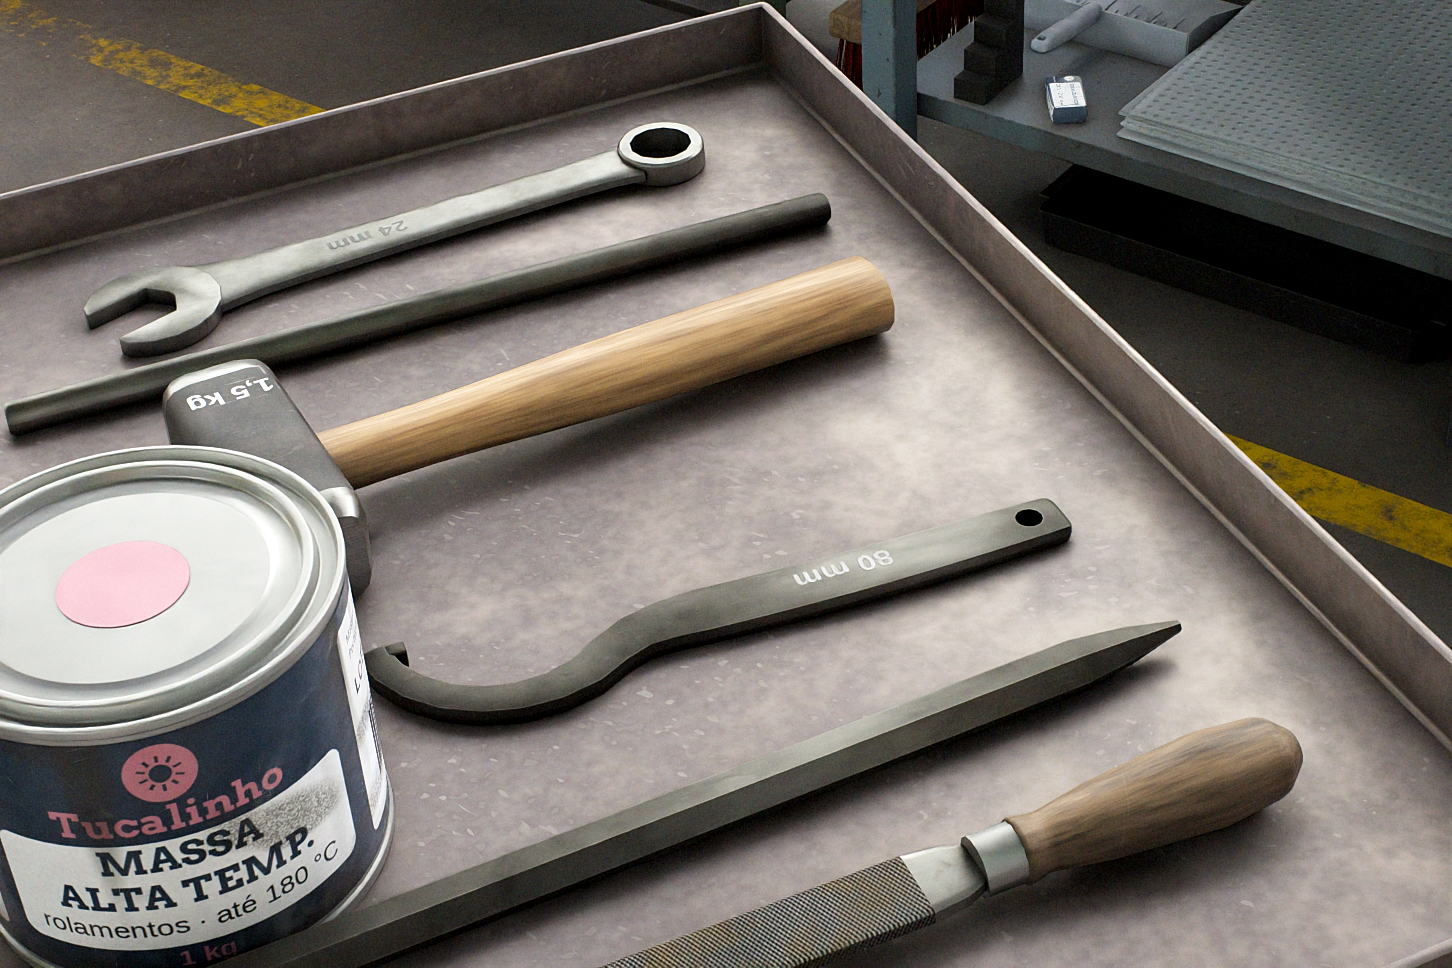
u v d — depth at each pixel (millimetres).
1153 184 2603
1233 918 728
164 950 713
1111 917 730
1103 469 904
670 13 3338
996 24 2695
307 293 1027
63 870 695
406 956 733
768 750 795
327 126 1089
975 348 970
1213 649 822
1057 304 951
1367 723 790
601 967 711
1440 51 2683
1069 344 952
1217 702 802
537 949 732
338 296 1024
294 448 867
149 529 731
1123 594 847
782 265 1025
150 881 696
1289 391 2575
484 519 899
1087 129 2652
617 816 752
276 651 687
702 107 1136
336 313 1014
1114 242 2752
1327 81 2643
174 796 679
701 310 949
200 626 694
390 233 1046
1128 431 921
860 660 827
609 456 926
